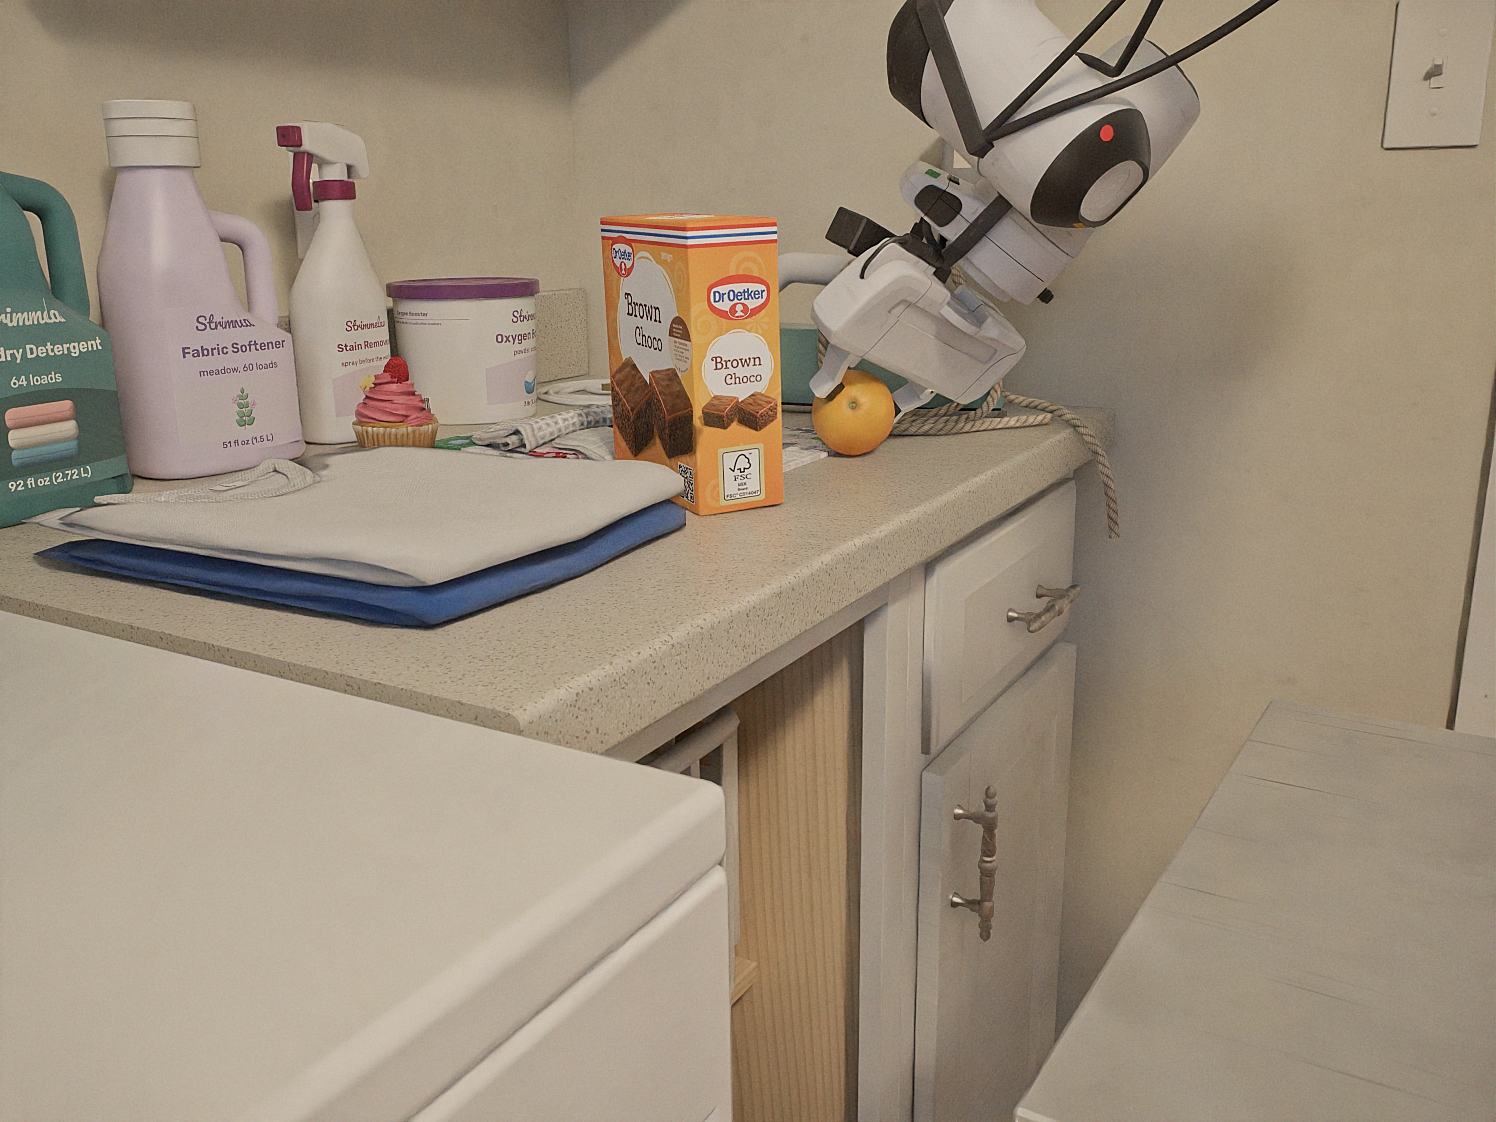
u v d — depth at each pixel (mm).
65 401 832
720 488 817
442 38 1288
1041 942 1290
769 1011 1058
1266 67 1107
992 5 801
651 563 710
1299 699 1213
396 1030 302
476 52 1331
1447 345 1086
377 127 1229
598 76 1445
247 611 634
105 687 517
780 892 1025
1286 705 694
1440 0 1030
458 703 515
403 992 312
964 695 992
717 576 683
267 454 993
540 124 1430
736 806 974
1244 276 1154
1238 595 1219
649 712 579
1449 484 1109
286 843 387
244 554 631
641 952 390
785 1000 1047
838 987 1017
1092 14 1168
